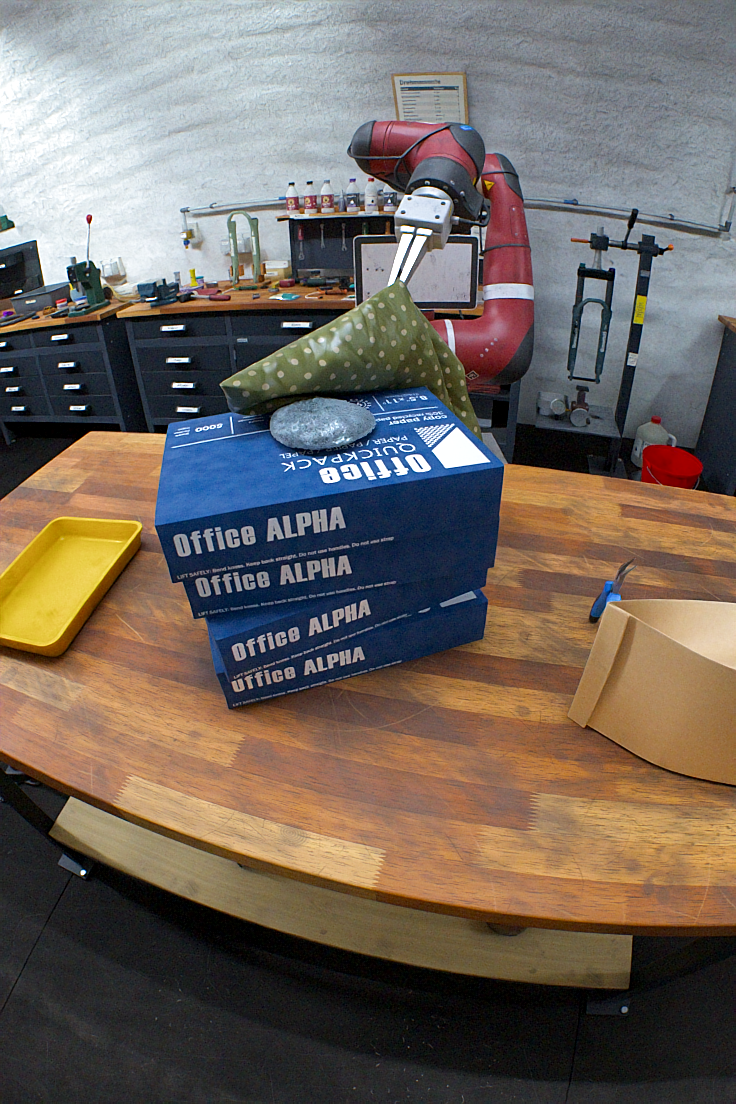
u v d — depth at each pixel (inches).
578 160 79.26
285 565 18.99
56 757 19.19
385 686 22.77
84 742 19.93
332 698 22.27
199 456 19.61
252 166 92.43
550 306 104.04
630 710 18.68
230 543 17.21
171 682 22.80
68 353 103.13
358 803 18.37
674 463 93.44
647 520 32.49
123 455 41.01
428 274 40.48
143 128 84.24
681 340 100.65
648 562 29.11
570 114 71.49
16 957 34.07
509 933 32.70
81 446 43.01
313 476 18.12
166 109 80.12
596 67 61.59
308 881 16.82
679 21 48.36
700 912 13.89
